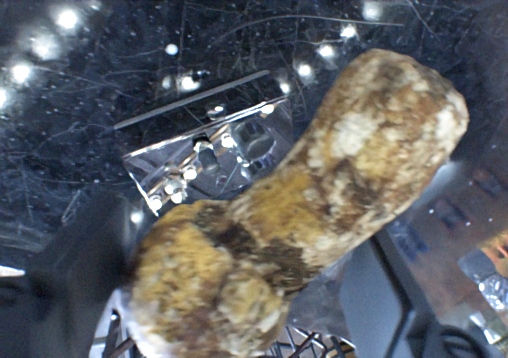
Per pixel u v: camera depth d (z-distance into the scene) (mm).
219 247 106
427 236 633
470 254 811
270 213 105
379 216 103
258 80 261
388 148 94
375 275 101
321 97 310
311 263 107
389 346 89
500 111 436
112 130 257
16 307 69
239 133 243
